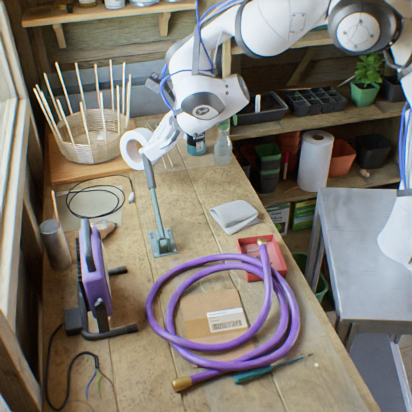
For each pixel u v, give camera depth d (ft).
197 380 2.770
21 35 5.103
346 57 6.683
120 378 2.841
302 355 2.946
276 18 2.696
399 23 2.507
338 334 3.375
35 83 5.475
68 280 3.481
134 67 5.746
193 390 2.772
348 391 2.743
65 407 2.693
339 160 6.463
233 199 4.214
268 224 3.939
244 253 3.656
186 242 3.785
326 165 6.209
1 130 3.737
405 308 3.307
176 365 2.908
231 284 3.426
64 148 4.490
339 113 5.875
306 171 6.276
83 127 5.012
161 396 2.744
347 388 2.759
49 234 3.309
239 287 3.402
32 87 5.495
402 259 3.628
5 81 4.111
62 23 5.277
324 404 2.684
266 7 2.708
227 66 4.906
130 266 3.585
